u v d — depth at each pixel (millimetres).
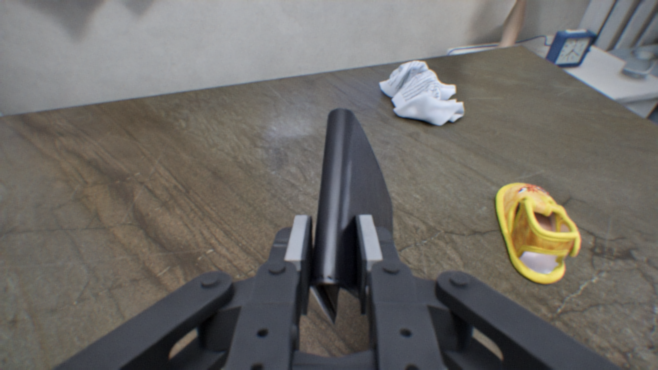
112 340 75
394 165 447
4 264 351
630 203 388
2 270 346
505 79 608
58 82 913
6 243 371
